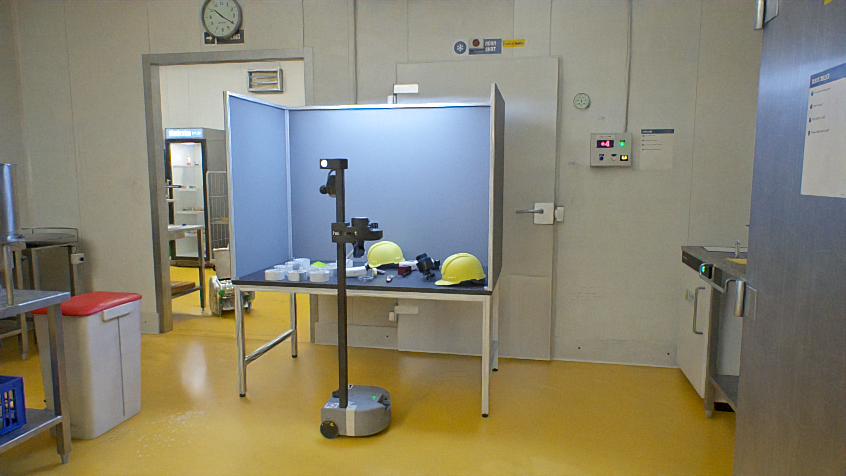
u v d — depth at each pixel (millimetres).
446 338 4140
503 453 2716
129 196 4659
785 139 1313
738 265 2720
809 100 1199
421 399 3360
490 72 3862
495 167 2995
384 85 4127
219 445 2794
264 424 3026
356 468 2576
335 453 2714
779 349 1316
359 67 4149
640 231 3887
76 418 2842
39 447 2780
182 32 4398
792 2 1298
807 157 1200
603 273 3968
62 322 2772
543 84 3802
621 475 2523
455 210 3807
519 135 3871
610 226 3923
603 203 3914
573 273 4010
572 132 3902
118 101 4578
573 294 4027
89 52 4580
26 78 4725
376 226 3239
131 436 2891
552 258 3922
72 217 4792
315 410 3203
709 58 3679
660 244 3870
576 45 3832
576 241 3980
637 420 3083
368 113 3845
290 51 4238
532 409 3221
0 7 4550
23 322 4024
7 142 4631
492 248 2987
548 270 3937
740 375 1564
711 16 3649
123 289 4773
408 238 3892
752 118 3669
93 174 4703
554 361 4043
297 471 2551
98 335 2843
